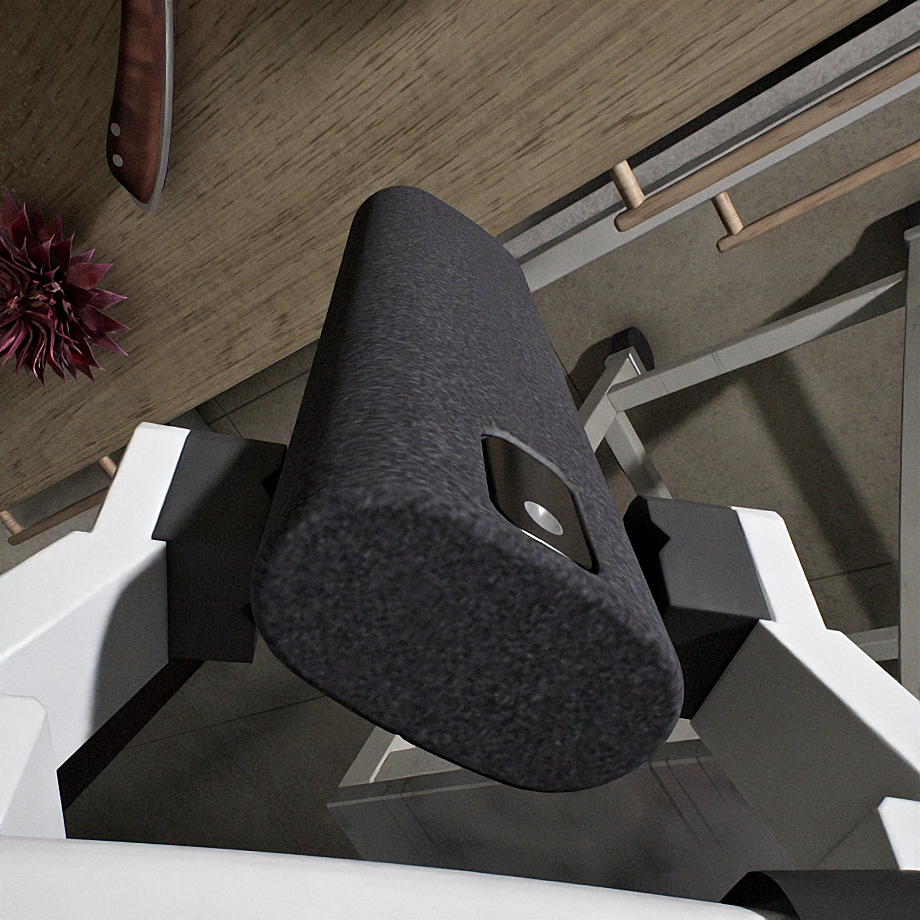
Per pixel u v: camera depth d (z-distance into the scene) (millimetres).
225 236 381
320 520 68
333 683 75
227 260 386
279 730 1990
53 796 72
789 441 1225
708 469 1289
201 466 88
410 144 330
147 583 81
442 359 97
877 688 82
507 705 77
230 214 375
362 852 599
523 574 71
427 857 574
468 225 174
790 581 90
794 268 1119
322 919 52
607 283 1214
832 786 83
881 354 1130
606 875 516
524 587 71
